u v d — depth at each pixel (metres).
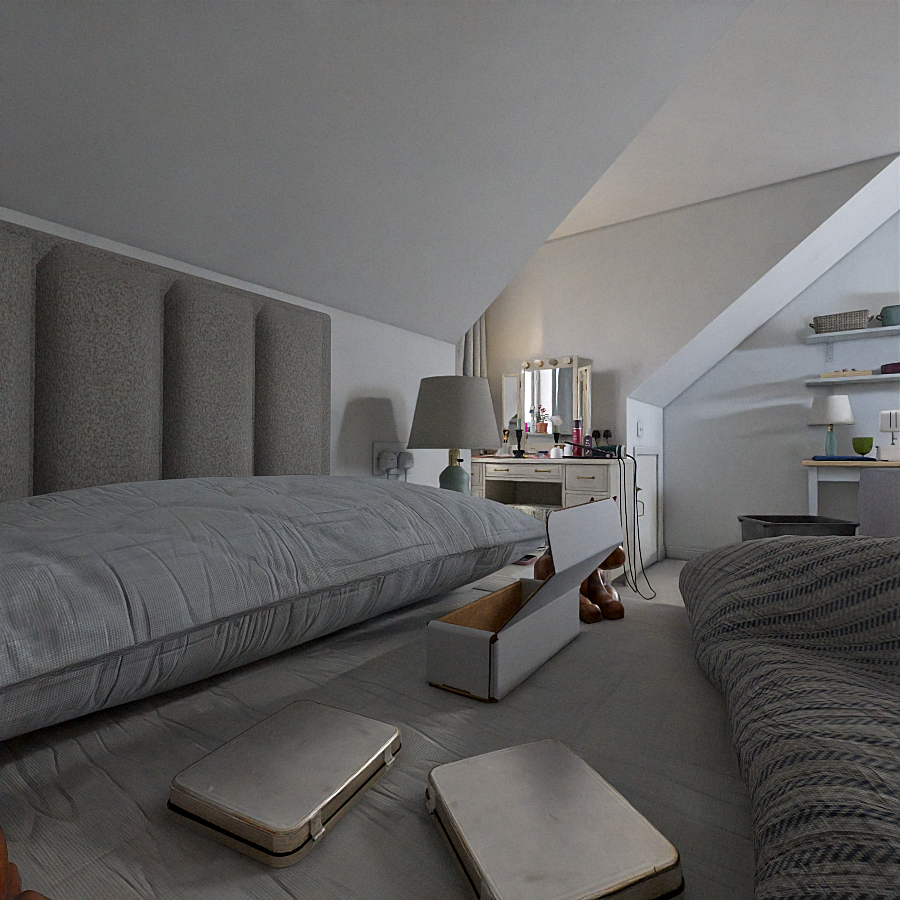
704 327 2.892
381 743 0.316
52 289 0.695
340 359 1.220
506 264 1.433
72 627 0.286
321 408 1.090
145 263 0.807
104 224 0.797
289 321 1.004
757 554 0.415
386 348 1.354
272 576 0.396
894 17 1.674
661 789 0.298
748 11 1.652
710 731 0.360
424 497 0.634
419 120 0.947
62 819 0.272
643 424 3.452
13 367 0.656
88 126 0.692
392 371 1.373
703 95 2.041
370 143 0.931
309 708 0.356
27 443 0.680
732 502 3.637
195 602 0.343
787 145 2.371
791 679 0.266
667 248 3.010
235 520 0.428
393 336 1.377
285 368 0.992
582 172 1.304
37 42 0.604
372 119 0.897
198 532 0.394
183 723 0.369
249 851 0.247
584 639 0.536
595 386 3.247
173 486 0.499
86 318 0.719
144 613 0.316
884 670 0.303
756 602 0.376
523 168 1.183
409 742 0.345
